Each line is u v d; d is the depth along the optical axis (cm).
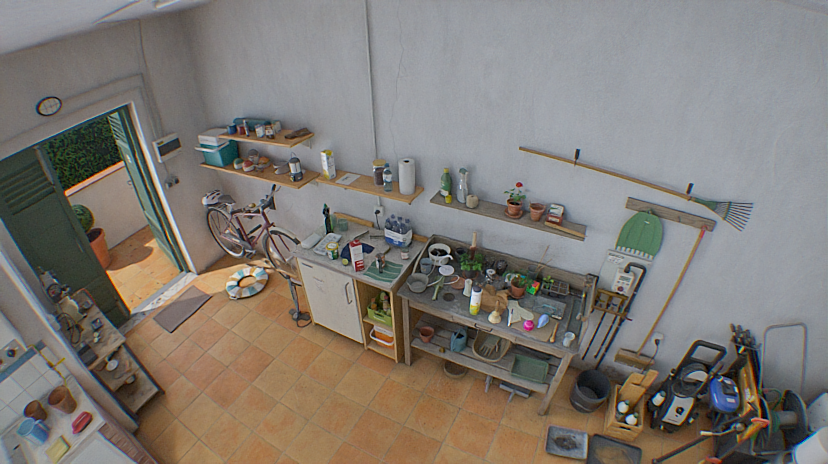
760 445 164.6
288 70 266.2
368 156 275.4
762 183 146.9
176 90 315.0
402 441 243.7
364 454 235.8
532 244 246.5
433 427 252.1
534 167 216.8
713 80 137.5
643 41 147.5
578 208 215.7
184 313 349.8
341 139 279.2
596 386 260.2
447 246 274.7
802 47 104.2
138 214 486.4
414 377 289.7
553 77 182.0
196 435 241.1
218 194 368.7
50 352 170.2
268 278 395.8
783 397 179.1
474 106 214.7
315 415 261.8
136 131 301.9
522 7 168.8
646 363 236.9
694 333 212.7
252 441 241.1
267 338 325.6
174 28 288.9
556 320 221.2
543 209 220.7
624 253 214.3
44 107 203.3
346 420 258.6
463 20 187.7
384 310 290.8
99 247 398.6
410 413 262.8
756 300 176.9
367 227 308.8
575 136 193.5
